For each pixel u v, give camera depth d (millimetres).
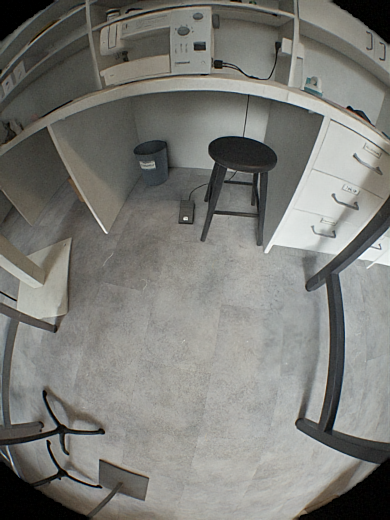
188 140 1094
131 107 868
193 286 799
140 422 472
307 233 680
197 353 643
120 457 345
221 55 530
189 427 467
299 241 738
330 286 549
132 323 712
